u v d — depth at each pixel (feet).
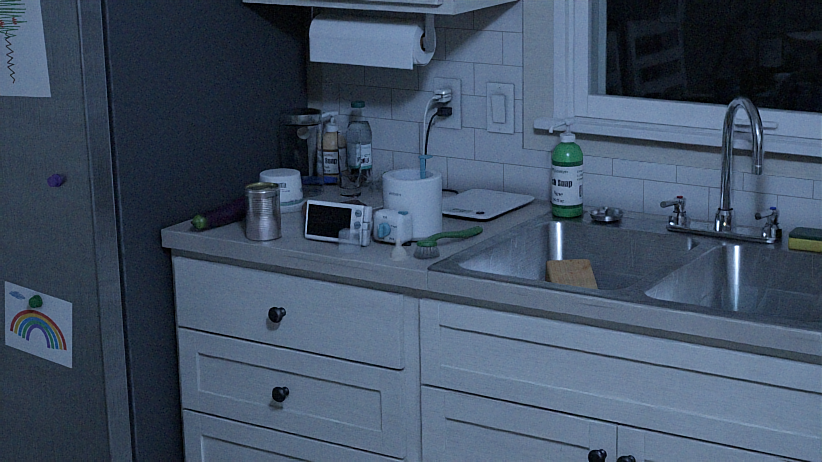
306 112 12.236
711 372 9.402
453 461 10.591
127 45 11.002
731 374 9.335
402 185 10.842
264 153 12.448
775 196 11.055
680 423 9.589
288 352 11.115
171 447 11.920
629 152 11.609
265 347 11.218
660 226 11.231
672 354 9.514
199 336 11.533
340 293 10.750
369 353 10.732
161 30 11.276
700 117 11.357
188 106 11.619
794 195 10.979
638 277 11.187
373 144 12.778
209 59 11.755
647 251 11.116
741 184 11.170
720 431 9.457
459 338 10.348
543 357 10.036
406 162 12.646
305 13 12.880
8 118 11.156
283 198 11.816
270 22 12.314
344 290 10.726
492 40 11.980
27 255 11.365
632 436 9.782
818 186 10.872
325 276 10.873
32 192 11.194
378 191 12.444
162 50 11.310
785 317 10.654
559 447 10.117
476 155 12.283
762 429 9.307
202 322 11.486
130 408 11.530
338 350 10.870
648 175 11.539
